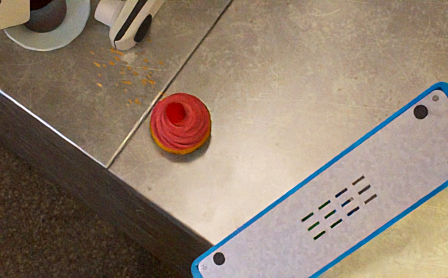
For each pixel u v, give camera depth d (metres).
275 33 1.295
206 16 1.299
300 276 1.104
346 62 1.287
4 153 2.186
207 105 1.276
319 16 1.299
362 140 1.076
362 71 1.285
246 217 1.247
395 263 1.235
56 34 1.288
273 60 1.288
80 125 1.270
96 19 1.299
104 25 1.297
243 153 1.263
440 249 1.239
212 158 1.262
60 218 2.158
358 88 1.280
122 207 1.583
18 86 1.281
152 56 1.289
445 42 1.292
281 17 1.299
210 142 1.266
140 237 1.781
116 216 1.741
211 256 1.140
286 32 1.295
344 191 1.086
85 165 1.444
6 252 2.143
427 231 1.243
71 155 1.449
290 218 1.106
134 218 1.604
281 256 1.111
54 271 2.135
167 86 1.282
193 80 1.282
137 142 1.266
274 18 1.299
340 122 1.271
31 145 1.652
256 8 1.302
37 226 2.154
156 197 1.252
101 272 2.135
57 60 1.288
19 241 2.148
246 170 1.259
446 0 1.304
